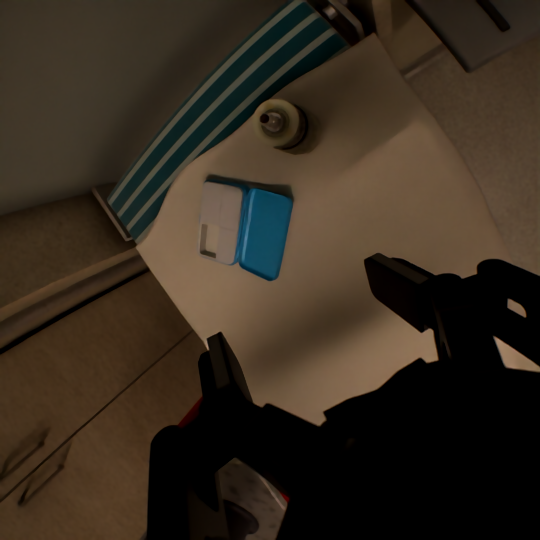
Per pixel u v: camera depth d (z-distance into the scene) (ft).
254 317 1.197
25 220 1.066
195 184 1.060
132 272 3.978
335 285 1.006
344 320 1.043
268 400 1.345
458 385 0.190
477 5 0.452
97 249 1.278
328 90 0.751
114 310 3.717
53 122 0.782
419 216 0.801
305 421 0.234
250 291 1.156
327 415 0.257
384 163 0.782
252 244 1.046
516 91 2.077
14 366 2.595
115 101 0.891
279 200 0.923
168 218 1.169
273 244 0.990
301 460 0.207
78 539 2.287
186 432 0.323
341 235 0.928
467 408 0.170
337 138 0.807
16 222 1.034
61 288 2.459
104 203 1.340
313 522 0.183
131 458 3.069
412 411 0.218
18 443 2.332
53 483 2.394
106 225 1.365
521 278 0.258
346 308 1.022
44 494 2.287
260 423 0.251
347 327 1.049
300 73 0.763
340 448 0.201
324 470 0.192
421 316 0.357
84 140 0.978
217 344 0.415
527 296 0.238
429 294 0.333
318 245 0.974
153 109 1.079
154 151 1.073
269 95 0.829
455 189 0.720
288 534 0.183
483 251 0.746
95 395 3.100
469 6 0.465
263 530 1.951
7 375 2.511
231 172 0.988
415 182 0.765
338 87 0.736
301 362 1.192
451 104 2.501
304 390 1.244
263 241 1.012
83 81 0.710
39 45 0.493
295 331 1.146
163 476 0.263
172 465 0.270
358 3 0.594
